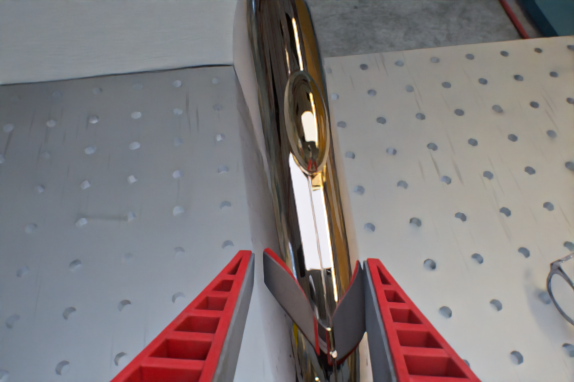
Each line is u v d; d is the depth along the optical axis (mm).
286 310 134
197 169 547
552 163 560
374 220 512
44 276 470
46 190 528
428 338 112
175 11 785
